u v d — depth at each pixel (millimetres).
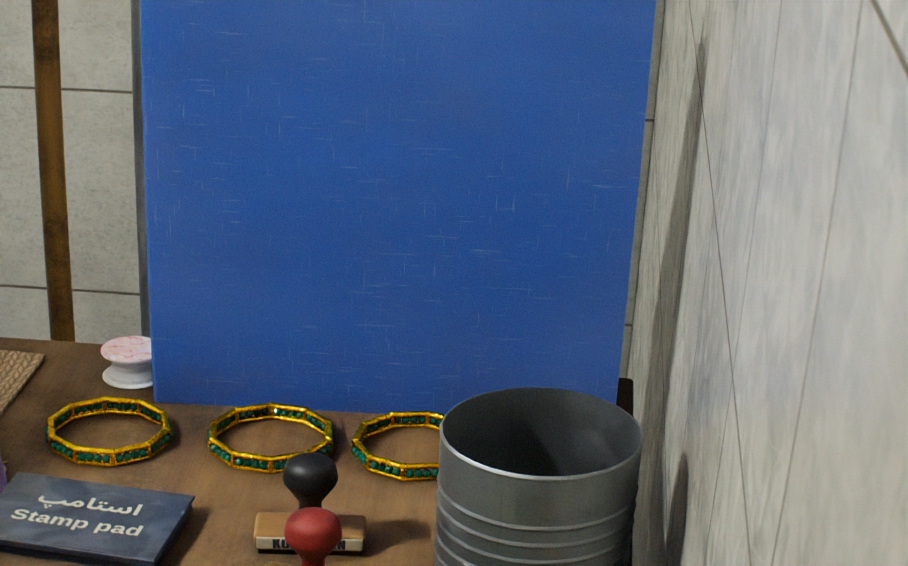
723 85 955
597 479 927
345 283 1155
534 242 1137
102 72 1802
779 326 627
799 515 533
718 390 841
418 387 1191
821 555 482
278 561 1035
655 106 1774
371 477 1126
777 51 701
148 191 1129
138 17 1697
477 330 1168
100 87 1810
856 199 479
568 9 1062
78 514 1048
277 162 1116
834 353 496
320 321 1169
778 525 579
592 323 1163
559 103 1091
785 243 630
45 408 1189
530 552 941
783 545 562
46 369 1240
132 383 1220
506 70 1082
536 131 1101
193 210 1134
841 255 498
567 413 1012
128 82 1806
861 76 485
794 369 577
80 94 1816
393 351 1178
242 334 1176
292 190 1125
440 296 1157
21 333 1957
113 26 1778
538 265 1144
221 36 1078
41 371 1237
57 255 1747
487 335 1170
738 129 848
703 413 912
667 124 1514
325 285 1157
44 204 1722
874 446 419
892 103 433
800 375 562
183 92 1096
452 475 948
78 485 1078
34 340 1280
